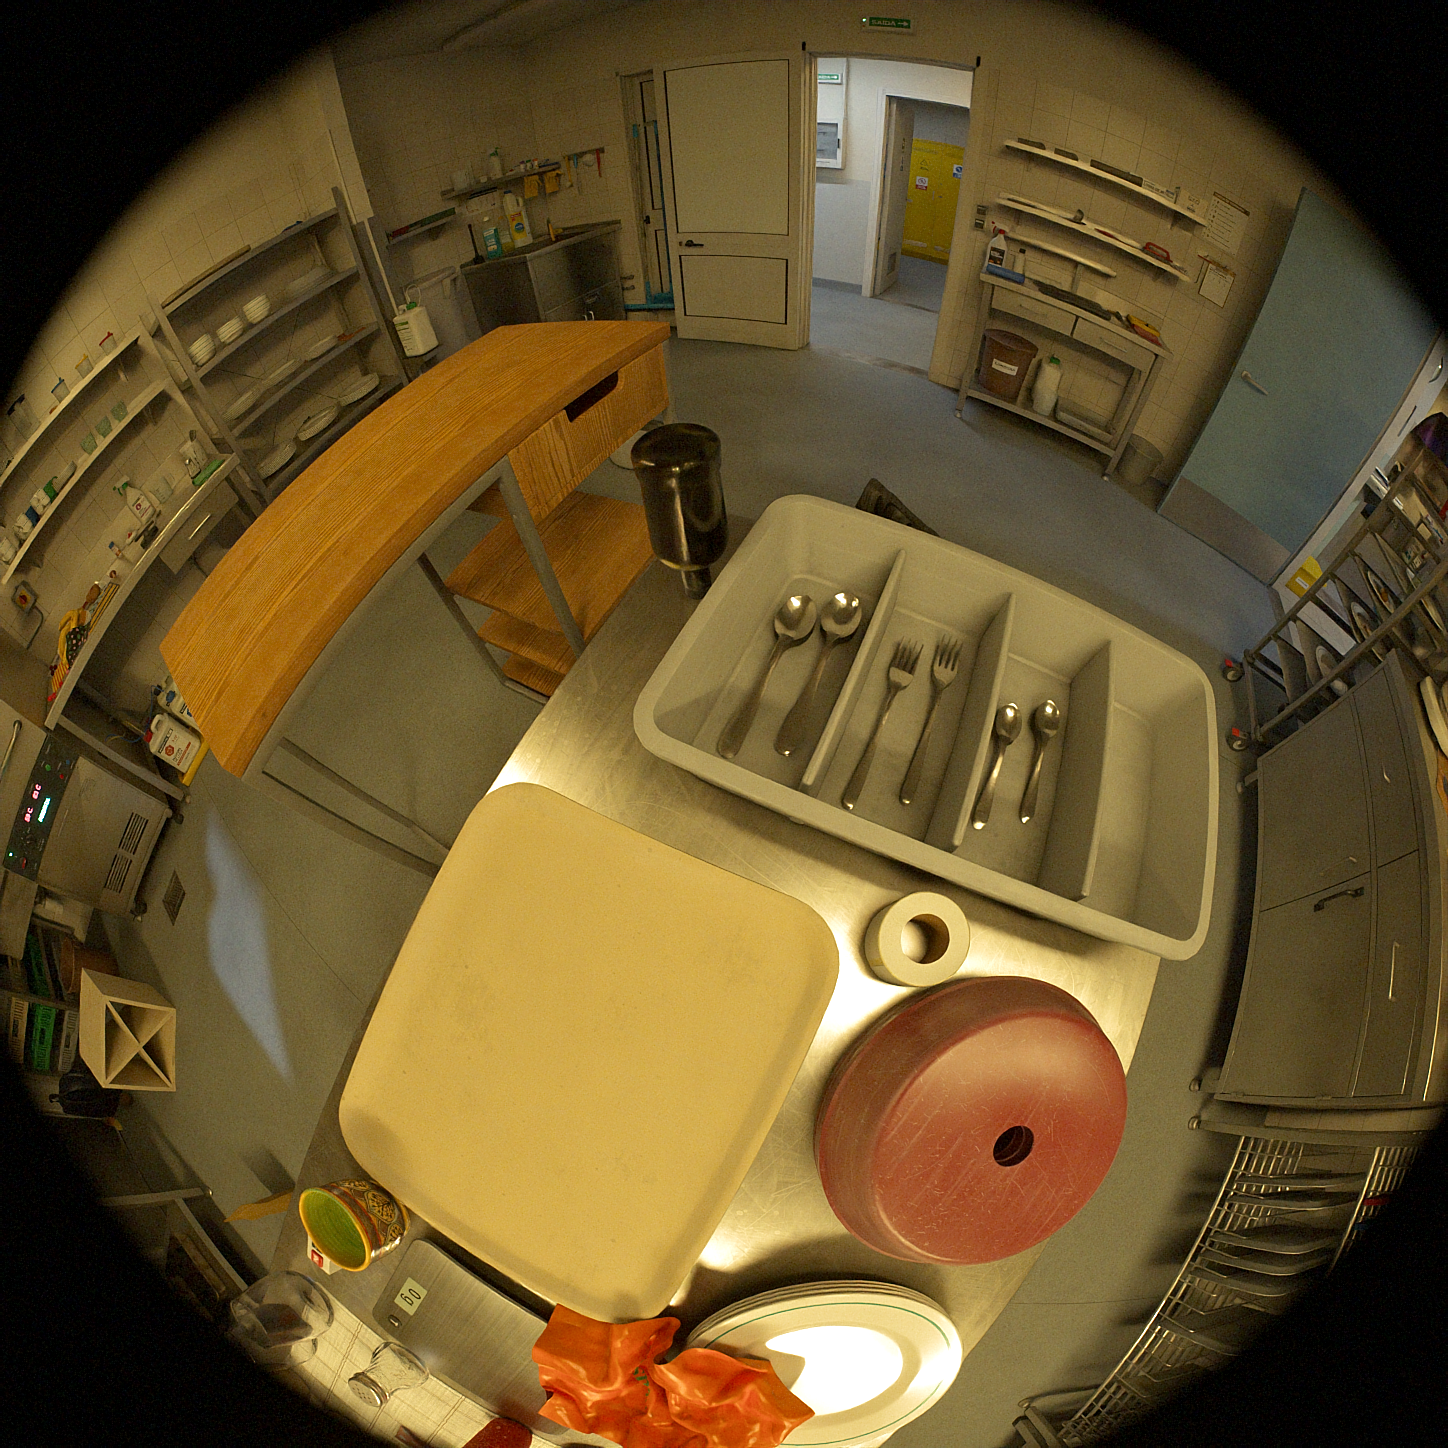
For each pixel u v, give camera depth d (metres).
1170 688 0.441
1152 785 0.443
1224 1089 0.717
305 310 1.338
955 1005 0.319
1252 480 1.489
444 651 1.657
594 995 0.382
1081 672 0.489
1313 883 0.753
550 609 1.103
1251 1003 0.804
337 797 1.398
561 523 1.243
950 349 2.314
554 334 0.814
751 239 2.086
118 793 0.950
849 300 3.377
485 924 0.408
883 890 0.425
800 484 2.005
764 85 1.137
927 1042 0.292
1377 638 0.656
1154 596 1.743
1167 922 0.333
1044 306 1.554
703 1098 0.341
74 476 0.544
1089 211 1.175
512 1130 0.319
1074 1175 0.216
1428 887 0.326
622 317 2.853
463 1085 0.335
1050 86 0.649
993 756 0.475
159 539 0.924
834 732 0.398
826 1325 0.208
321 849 1.310
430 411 0.686
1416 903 0.350
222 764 0.375
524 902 0.418
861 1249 0.268
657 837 0.452
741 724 0.487
